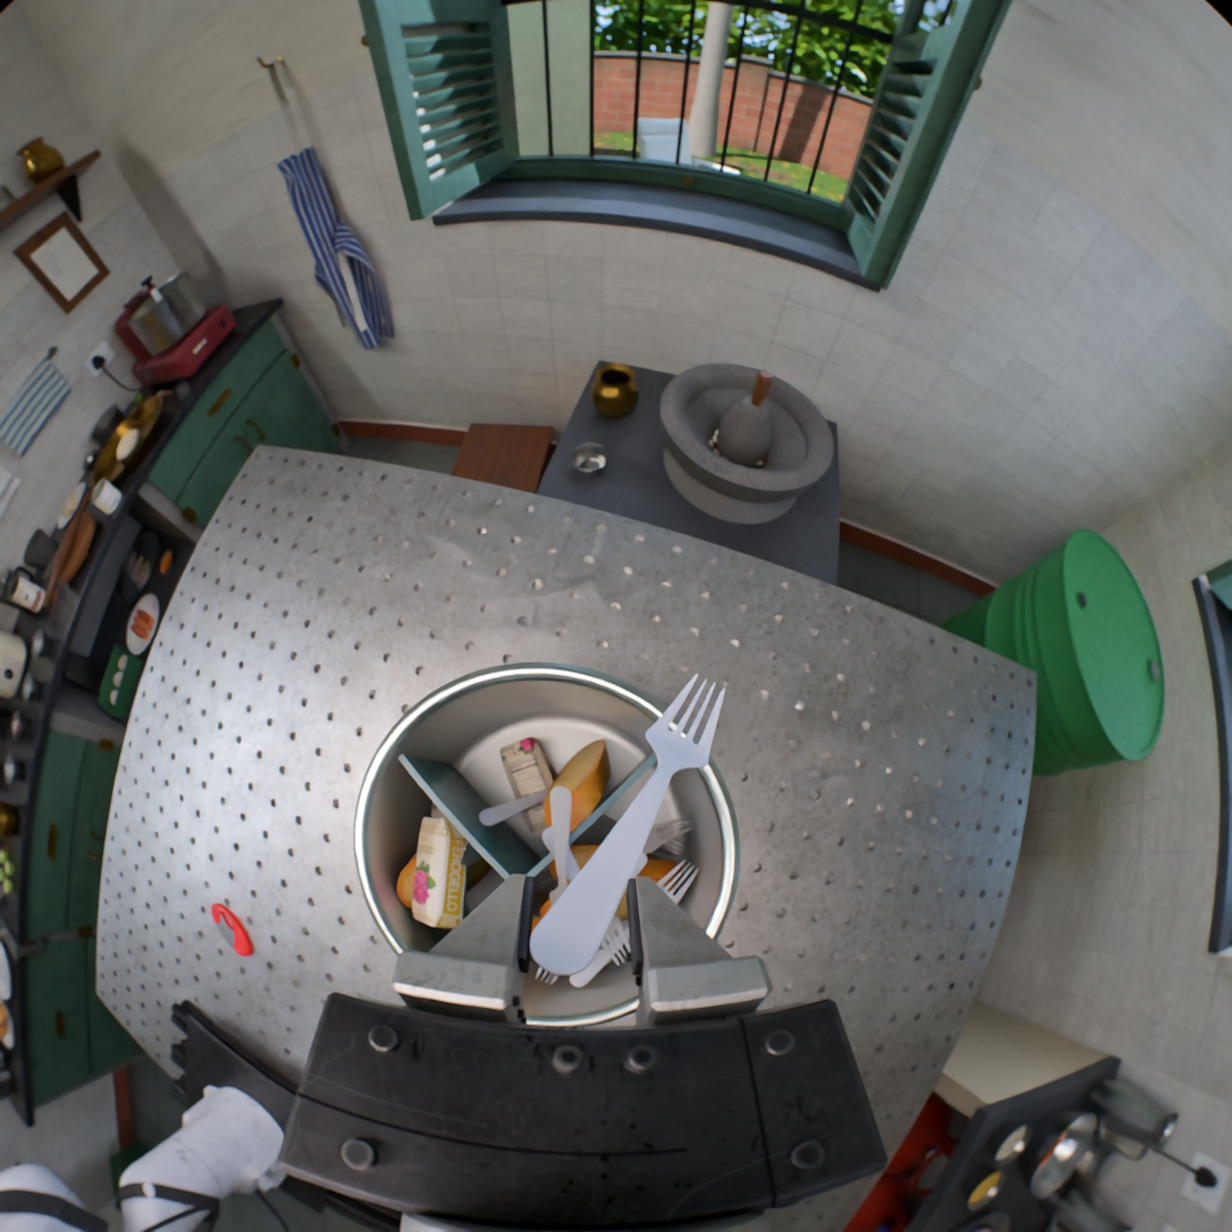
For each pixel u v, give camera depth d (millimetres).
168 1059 282
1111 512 847
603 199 771
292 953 411
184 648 545
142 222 520
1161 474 599
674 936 95
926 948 425
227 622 561
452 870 355
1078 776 896
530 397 1434
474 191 829
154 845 432
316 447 1552
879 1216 380
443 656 553
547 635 564
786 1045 58
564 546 603
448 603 575
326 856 464
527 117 1741
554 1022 281
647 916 103
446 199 676
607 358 1204
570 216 752
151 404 807
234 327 918
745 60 2584
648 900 110
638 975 100
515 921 99
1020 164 270
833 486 1079
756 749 523
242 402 1066
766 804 502
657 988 76
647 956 89
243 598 575
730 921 456
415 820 440
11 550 541
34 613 604
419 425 1674
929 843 477
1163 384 412
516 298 1040
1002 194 348
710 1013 75
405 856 399
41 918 392
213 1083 263
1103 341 462
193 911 407
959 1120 572
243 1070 287
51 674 551
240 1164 162
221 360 882
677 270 864
